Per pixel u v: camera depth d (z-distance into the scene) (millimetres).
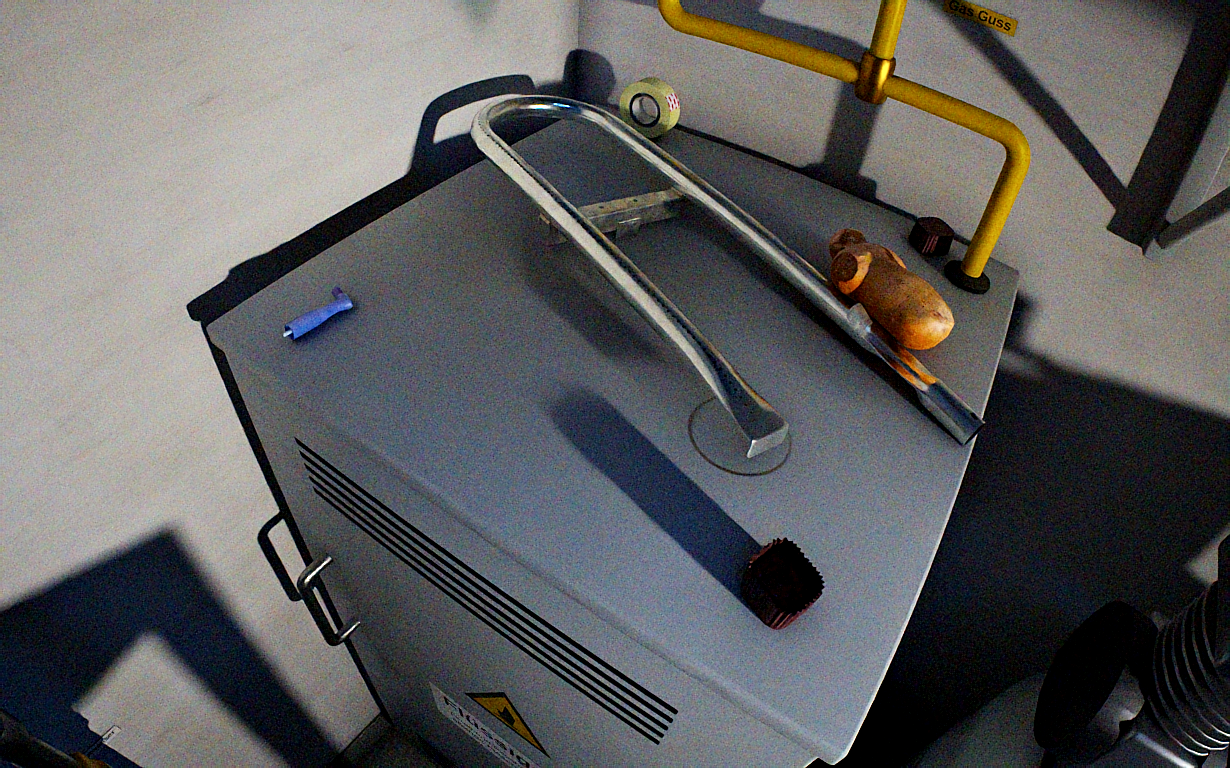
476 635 466
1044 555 656
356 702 1014
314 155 490
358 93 491
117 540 505
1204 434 457
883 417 382
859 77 436
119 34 324
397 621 587
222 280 480
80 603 498
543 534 332
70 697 526
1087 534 603
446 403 389
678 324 373
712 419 381
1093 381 518
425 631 547
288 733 886
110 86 338
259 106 429
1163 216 383
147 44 342
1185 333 431
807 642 291
